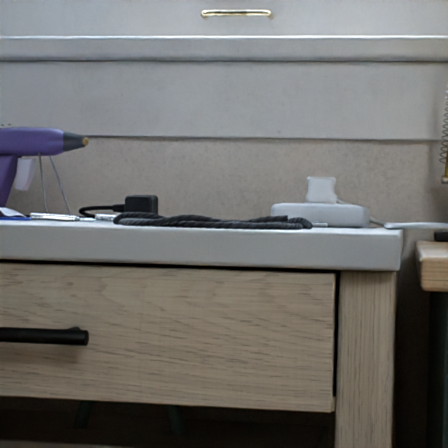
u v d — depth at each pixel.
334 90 1.459
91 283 0.899
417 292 1.462
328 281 0.869
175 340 0.889
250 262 0.867
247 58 1.457
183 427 1.312
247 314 0.879
